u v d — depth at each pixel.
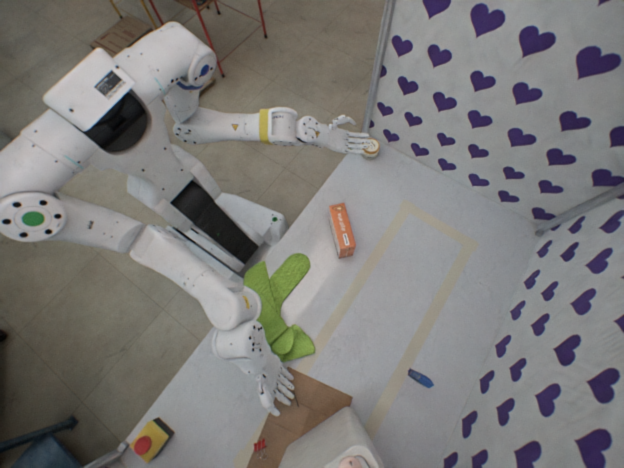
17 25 2.611
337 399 0.822
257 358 0.622
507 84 0.691
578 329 0.599
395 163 1.101
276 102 2.241
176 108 0.782
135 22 2.281
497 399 0.700
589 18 0.520
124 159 0.618
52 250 1.841
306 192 1.957
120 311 1.699
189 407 0.825
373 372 0.849
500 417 0.655
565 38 0.562
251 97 2.263
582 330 0.588
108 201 1.959
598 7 0.503
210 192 0.967
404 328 0.891
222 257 1.265
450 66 0.737
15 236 0.497
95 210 0.617
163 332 1.653
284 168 2.028
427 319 0.899
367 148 1.068
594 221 0.762
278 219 1.480
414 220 1.017
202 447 0.791
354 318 0.904
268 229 1.464
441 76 0.772
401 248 0.982
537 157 0.797
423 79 0.810
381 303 0.918
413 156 1.091
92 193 1.983
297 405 0.818
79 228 0.585
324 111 2.201
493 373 0.775
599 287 0.614
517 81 0.673
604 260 0.646
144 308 1.703
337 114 2.189
